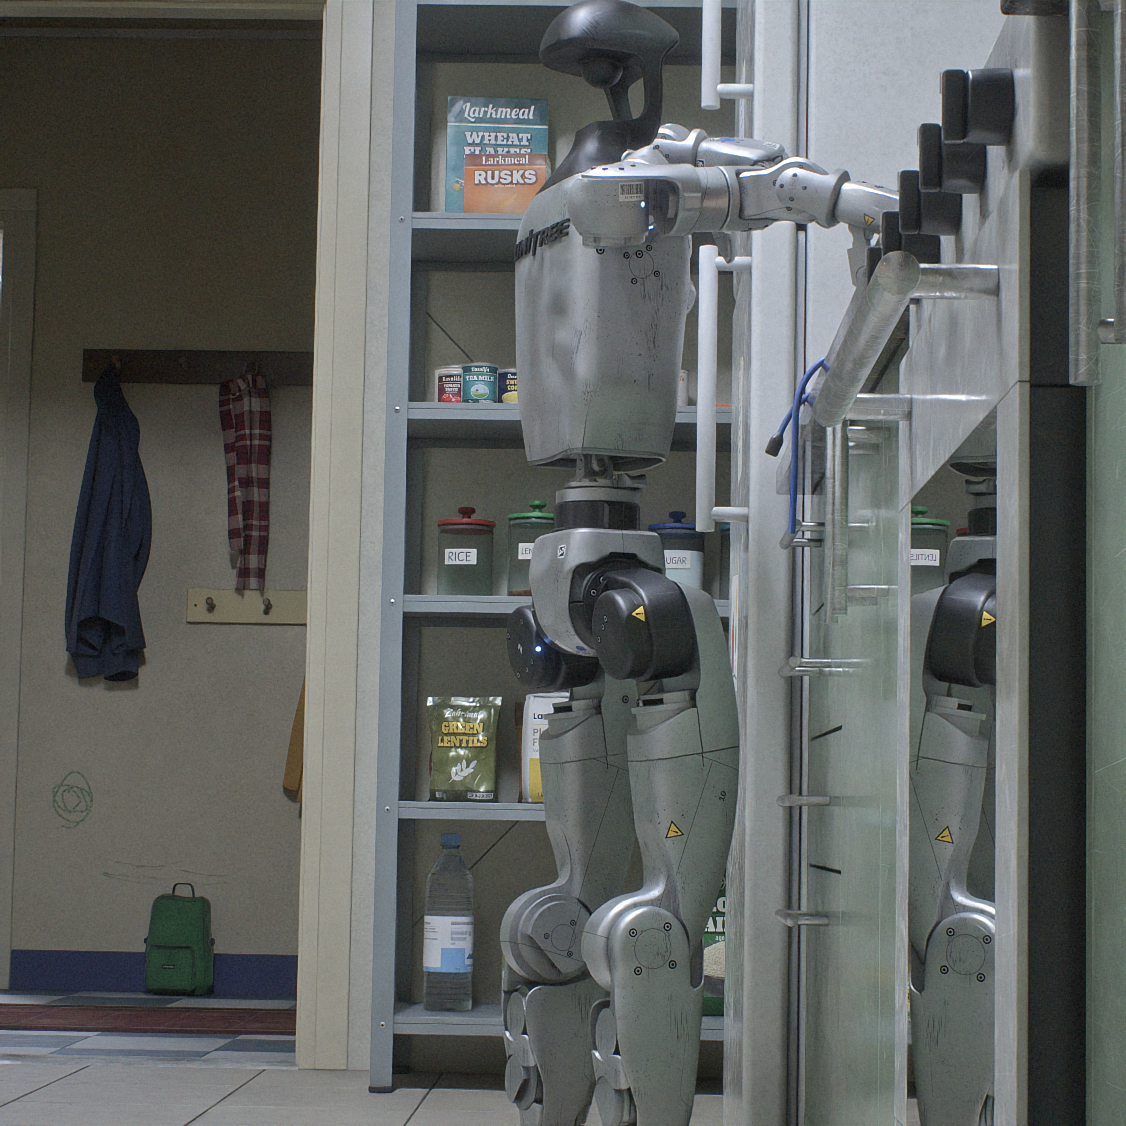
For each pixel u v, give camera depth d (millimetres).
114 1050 5366
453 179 5053
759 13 3201
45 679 7187
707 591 5113
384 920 4673
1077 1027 1231
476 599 4724
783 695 3125
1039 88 1257
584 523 2724
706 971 4804
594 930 2602
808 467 2861
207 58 7330
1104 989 1165
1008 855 1251
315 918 5070
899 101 3185
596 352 2675
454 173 5054
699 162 2915
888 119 3183
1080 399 1257
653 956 2586
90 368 7242
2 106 7331
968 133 1323
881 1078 2152
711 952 4807
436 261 5158
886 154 3179
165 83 7326
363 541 5136
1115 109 926
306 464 7223
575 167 2740
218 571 7203
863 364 1501
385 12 5228
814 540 2925
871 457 2330
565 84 5207
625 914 2591
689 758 2610
